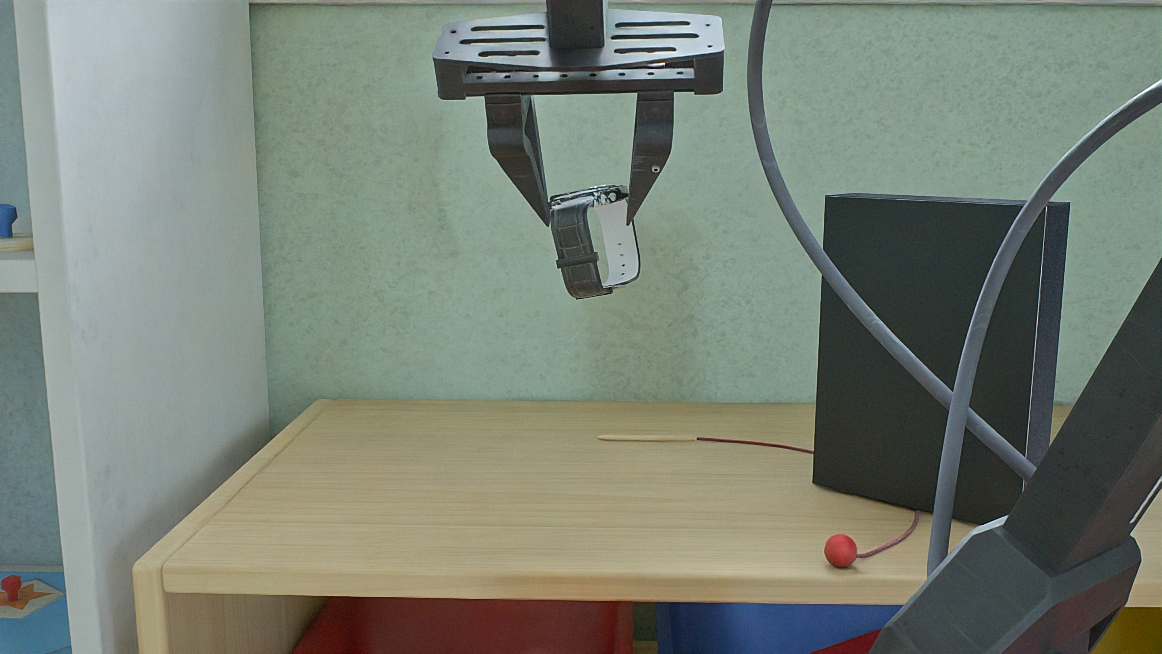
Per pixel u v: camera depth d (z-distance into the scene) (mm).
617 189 584
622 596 511
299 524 572
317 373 866
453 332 856
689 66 550
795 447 709
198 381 705
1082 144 361
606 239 639
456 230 841
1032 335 532
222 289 748
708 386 857
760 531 564
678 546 543
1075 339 840
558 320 852
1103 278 831
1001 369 545
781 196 441
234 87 767
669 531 564
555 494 622
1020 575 290
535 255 843
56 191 525
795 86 812
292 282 853
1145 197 818
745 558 527
